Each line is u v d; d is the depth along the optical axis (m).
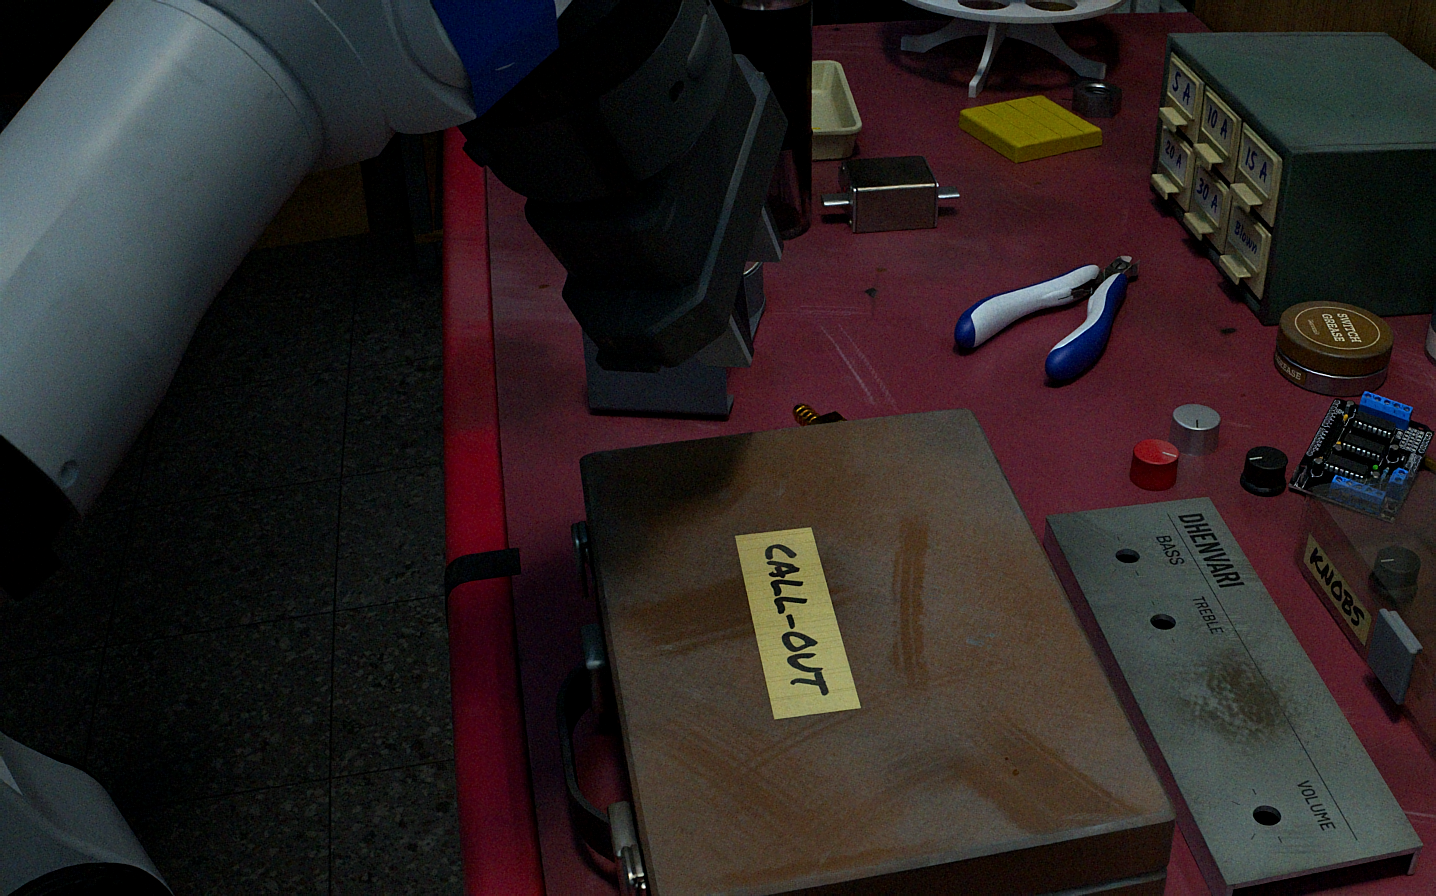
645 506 0.601
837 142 1.015
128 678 1.773
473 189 0.959
